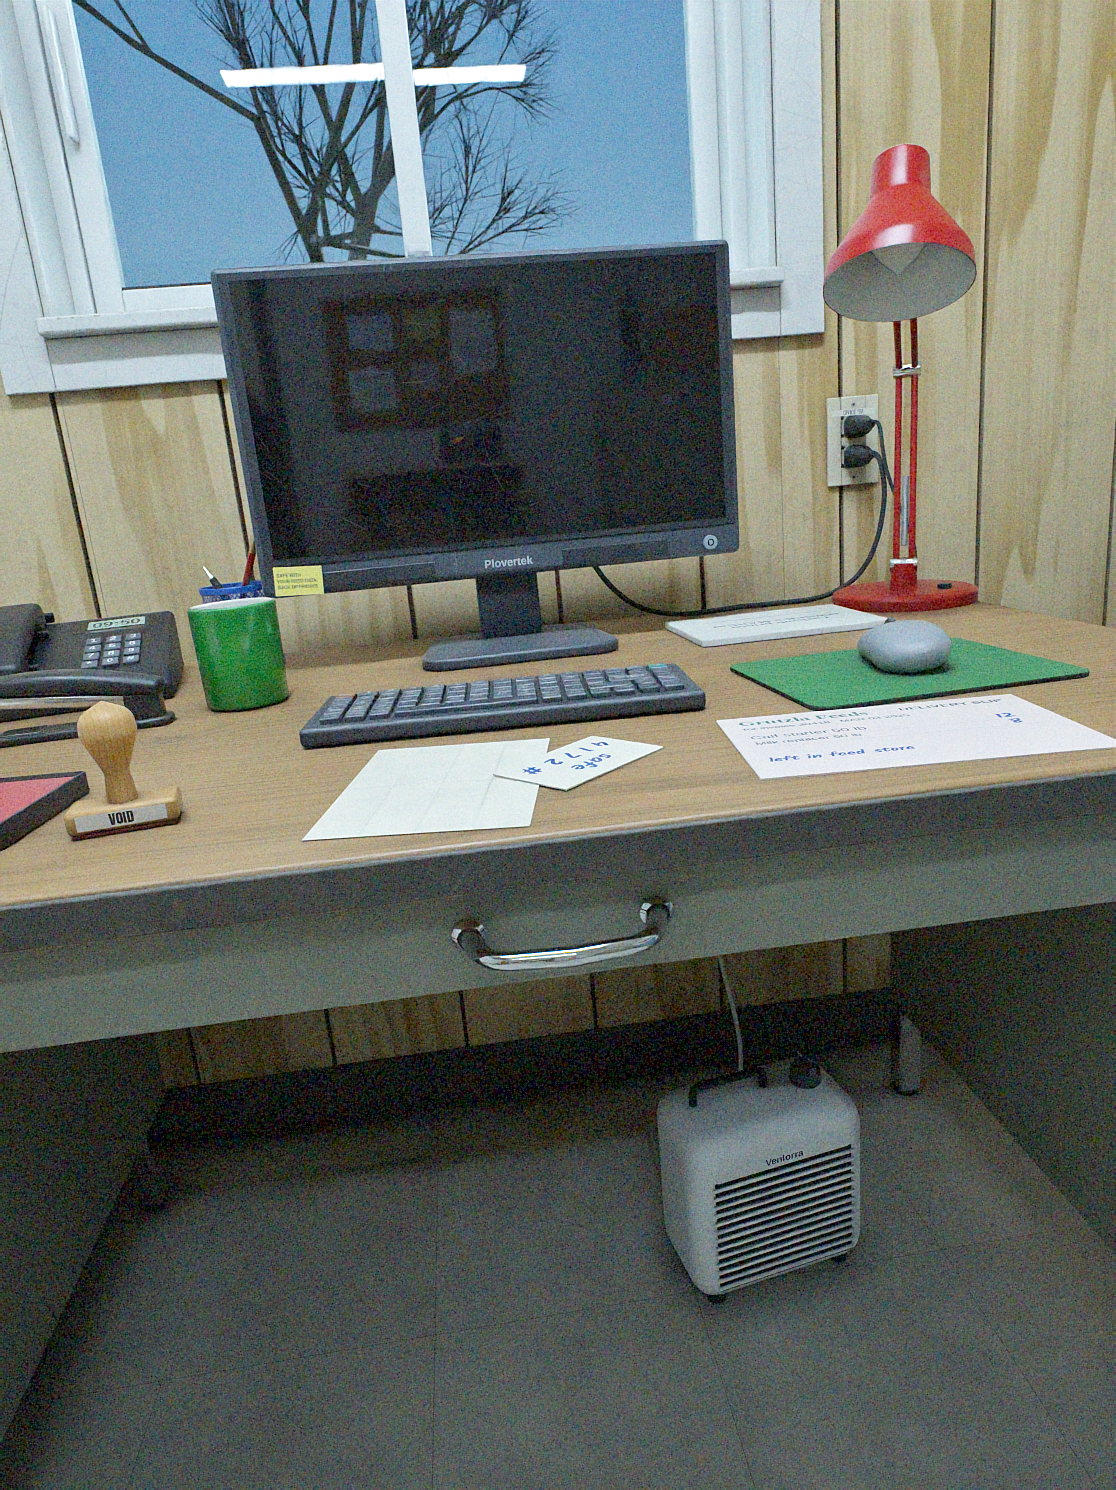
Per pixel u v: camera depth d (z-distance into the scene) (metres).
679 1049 1.495
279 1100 1.437
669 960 0.558
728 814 0.502
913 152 0.859
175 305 1.233
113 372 1.151
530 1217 1.235
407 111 1.208
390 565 1.007
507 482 1.002
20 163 1.096
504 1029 1.453
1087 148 1.227
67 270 1.203
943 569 1.349
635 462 1.017
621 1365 1.017
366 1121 1.456
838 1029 1.520
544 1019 1.457
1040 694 0.680
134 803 0.553
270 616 0.867
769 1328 1.046
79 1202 1.039
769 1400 0.965
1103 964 0.898
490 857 0.490
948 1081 1.428
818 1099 1.074
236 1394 1.023
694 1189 1.033
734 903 0.553
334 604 1.263
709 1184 1.025
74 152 1.177
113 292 1.221
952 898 0.569
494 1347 1.052
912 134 1.199
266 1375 1.043
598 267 0.963
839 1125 1.059
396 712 0.715
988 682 0.711
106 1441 0.984
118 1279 1.194
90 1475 0.950
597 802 0.534
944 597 1.080
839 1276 1.104
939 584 1.111
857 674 0.776
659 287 0.976
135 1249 1.240
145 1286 1.179
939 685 0.715
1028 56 1.191
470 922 0.534
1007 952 1.066
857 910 0.564
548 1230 1.211
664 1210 1.138
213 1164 1.390
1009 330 1.274
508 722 0.710
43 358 1.138
